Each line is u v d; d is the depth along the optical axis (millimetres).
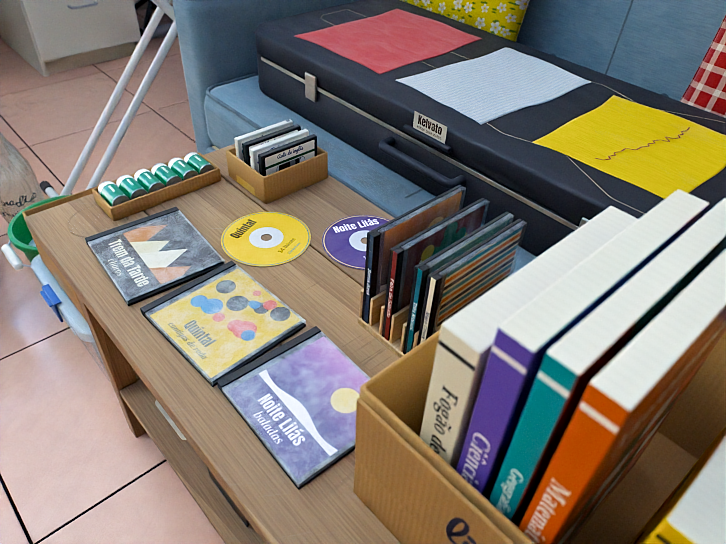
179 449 892
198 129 1395
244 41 1287
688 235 339
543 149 841
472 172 877
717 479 269
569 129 892
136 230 753
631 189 769
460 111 922
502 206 863
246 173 829
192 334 621
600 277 314
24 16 2087
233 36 1262
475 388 327
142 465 1028
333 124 1094
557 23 1284
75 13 2175
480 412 324
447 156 908
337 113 1070
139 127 1967
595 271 318
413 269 586
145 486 998
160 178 823
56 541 922
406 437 383
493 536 337
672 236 349
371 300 617
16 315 1287
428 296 537
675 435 545
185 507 973
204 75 1276
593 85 1029
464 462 360
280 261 731
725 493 264
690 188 776
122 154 1829
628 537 479
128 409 1011
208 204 820
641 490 511
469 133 869
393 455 394
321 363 599
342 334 643
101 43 2294
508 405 302
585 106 961
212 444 532
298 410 554
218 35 1237
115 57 2397
